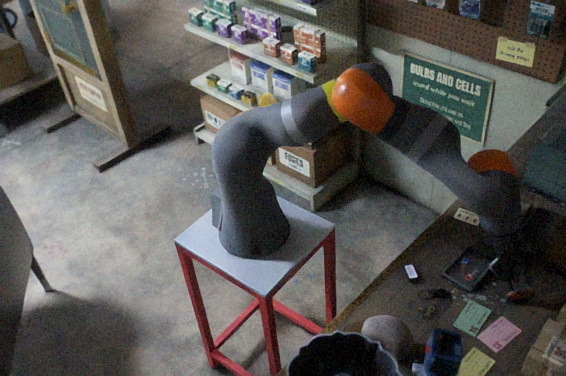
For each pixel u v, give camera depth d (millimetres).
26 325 2721
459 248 1676
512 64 2302
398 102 1391
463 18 2346
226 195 1735
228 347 2552
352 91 1382
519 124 2444
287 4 2582
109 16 4727
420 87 2706
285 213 2010
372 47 2793
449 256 1656
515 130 2474
